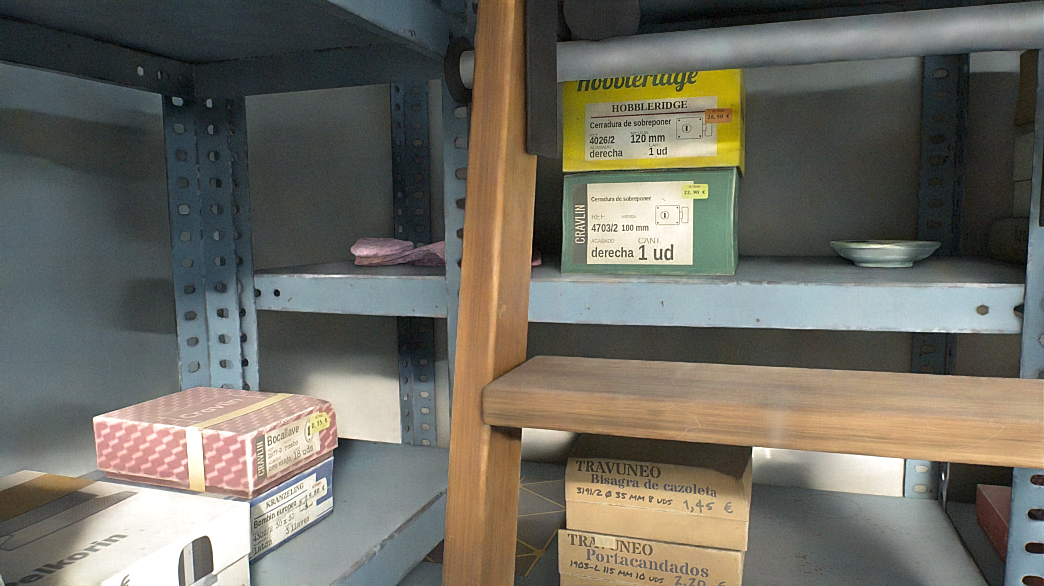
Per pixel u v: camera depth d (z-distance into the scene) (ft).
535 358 1.519
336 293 2.200
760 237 3.021
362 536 1.501
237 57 2.148
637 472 2.049
